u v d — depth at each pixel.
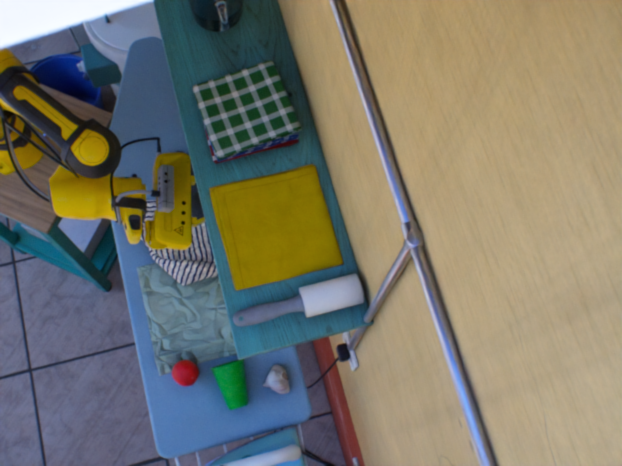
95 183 1.494
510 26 0.495
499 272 0.629
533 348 0.595
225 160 1.407
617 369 0.464
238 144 1.375
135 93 2.100
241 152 1.393
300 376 1.857
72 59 2.852
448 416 0.936
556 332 0.542
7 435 2.660
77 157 1.400
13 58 1.451
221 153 1.369
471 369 0.783
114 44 2.386
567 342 0.528
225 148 1.371
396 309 1.094
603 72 0.398
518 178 0.542
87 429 2.665
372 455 1.810
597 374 0.493
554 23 0.437
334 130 1.240
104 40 2.392
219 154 1.369
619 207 0.415
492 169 0.588
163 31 1.498
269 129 1.384
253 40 1.491
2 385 2.715
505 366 0.673
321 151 1.417
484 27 0.537
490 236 0.629
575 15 0.412
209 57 1.480
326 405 2.687
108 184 1.504
